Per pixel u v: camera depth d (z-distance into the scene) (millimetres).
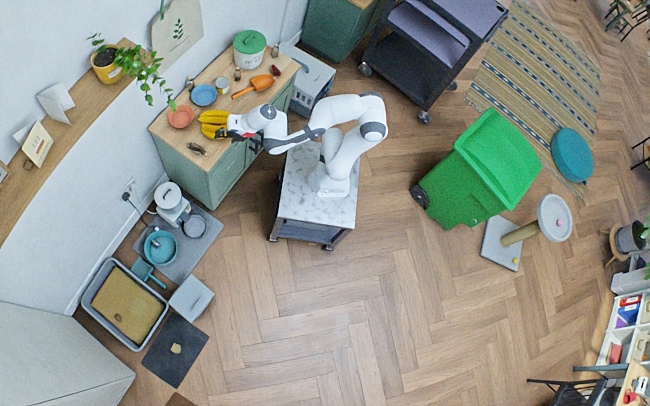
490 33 2190
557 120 3586
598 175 3523
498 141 2222
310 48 3132
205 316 2352
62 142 1082
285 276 2540
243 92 1978
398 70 3016
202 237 2493
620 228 3070
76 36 1007
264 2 2131
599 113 3882
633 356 2418
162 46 1458
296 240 2627
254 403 2245
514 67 3669
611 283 3144
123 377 1858
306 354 2413
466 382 2560
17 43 770
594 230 3272
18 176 1010
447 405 2480
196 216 2498
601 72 4229
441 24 2243
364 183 2858
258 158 2746
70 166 1423
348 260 2660
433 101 2858
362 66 3077
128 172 1978
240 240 2548
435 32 2611
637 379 2047
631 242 2801
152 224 2441
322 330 2482
